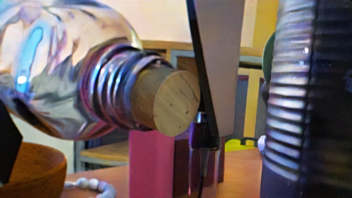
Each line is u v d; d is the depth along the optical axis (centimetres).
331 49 9.6
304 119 10.2
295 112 10.6
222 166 35.1
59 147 154.1
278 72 11.5
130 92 7.1
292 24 10.7
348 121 9.5
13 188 11.2
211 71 7.6
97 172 32.6
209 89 8.1
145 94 7.0
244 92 283.9
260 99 309.5
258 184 36.8
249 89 284.5
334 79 9.6
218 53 7.4
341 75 9.5
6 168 7.3
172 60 136.9
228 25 7.0
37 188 12.5
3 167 7.1
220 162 34.6
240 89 285.3
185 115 7.9
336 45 9.5
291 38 10.7
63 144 155.3
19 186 11.5
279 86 11.4
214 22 6.9
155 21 321.6
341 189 9.7
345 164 9.6
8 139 7.6
